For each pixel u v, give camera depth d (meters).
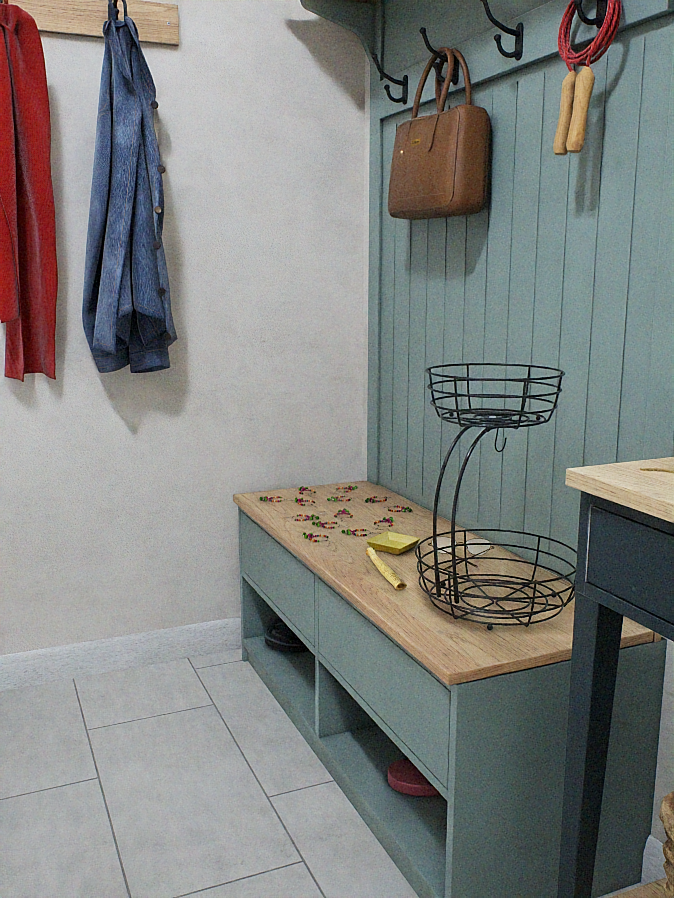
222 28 2.061
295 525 1.930
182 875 1.477
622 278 1.387
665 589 0.931
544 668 1.283
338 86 2.201
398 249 2.097
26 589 2.123
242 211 2.162
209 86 2.074
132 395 2.138
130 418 2.147
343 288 2.310
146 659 2.268
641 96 1.317
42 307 1.963
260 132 2.143
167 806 1.669
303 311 2.277
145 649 2.261
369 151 2.180
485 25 1.684
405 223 2.053
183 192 2.096
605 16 1.348
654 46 1.285
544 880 1.366
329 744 1.764
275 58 2.124
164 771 1.786
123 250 1.880
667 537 0.922
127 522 2.193
